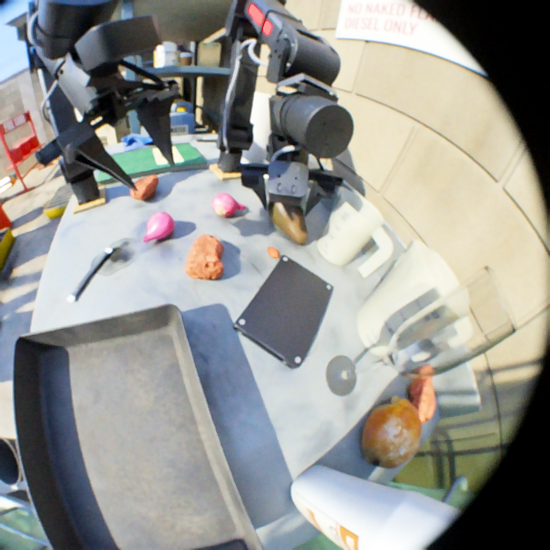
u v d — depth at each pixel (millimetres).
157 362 209
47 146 108
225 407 188
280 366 216
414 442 94
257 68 233
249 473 143
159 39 60
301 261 315
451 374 140
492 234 86
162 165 460
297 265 287
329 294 260
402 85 136
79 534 62
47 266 278
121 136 1779
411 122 170
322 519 63
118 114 126
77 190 332
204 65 551
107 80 79
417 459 171
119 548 63
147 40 56
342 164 400
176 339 225
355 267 319
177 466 143
